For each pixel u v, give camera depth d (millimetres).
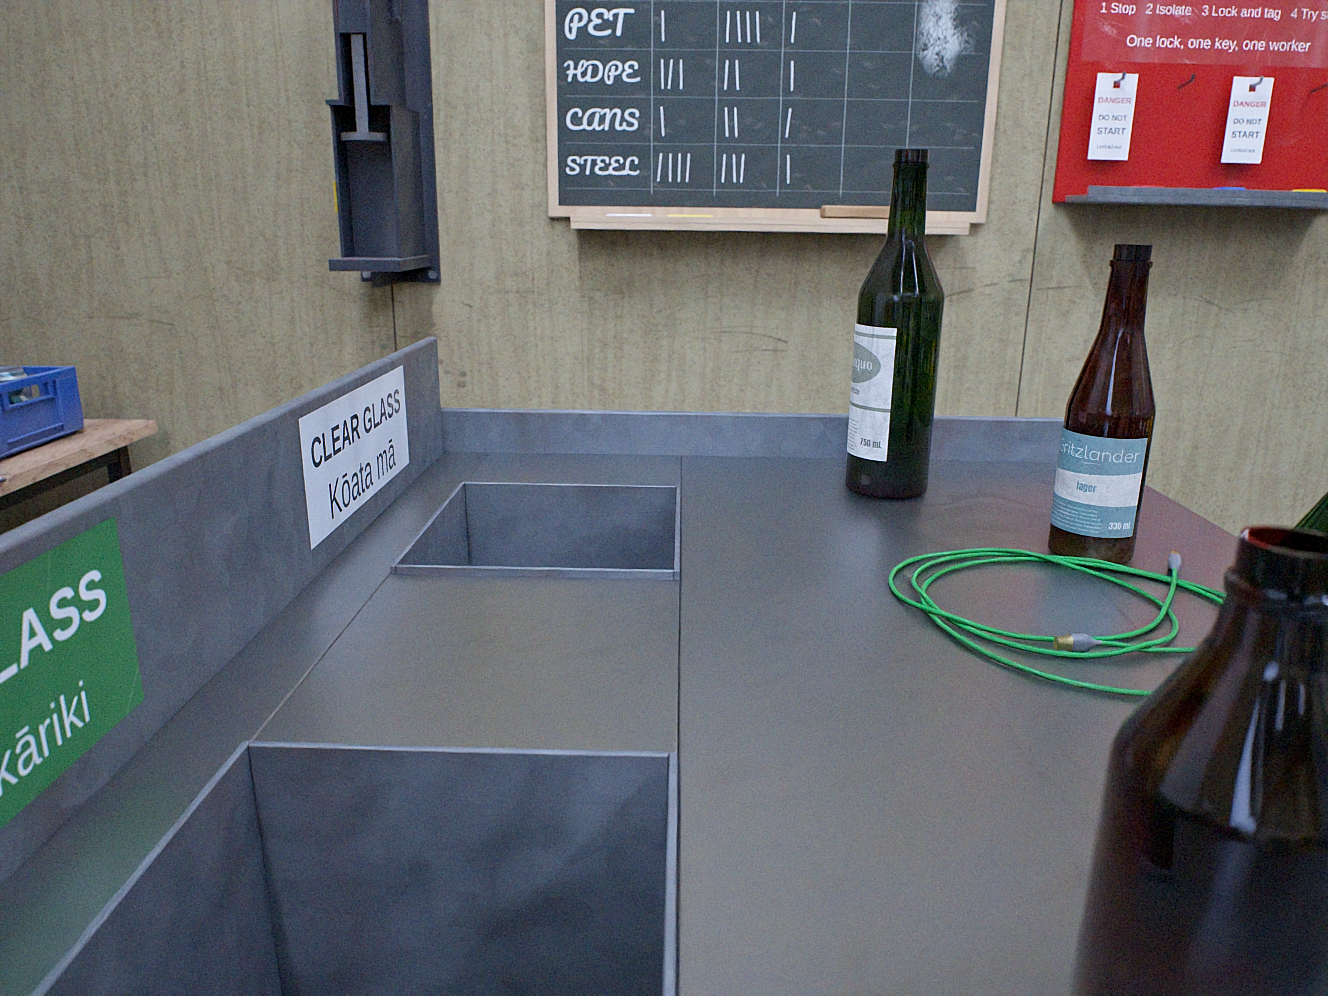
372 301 1798
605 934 454
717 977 308
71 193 1751
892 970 312
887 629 576
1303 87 1647
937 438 987
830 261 1761
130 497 426
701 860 365
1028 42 1649
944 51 1642
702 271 1771
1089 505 678
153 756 429
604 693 494
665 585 641
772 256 1761
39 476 1477
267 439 570
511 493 863
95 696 401
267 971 452
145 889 345
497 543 876
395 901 451
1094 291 1767
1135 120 1669
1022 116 1683
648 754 427
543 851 442
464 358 1825
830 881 354
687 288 1780
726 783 416
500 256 1770
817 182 1708
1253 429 1835
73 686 386
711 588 637
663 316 1796
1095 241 1741
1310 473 1857
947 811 397
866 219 1657
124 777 412
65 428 1647
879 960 316
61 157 1733
